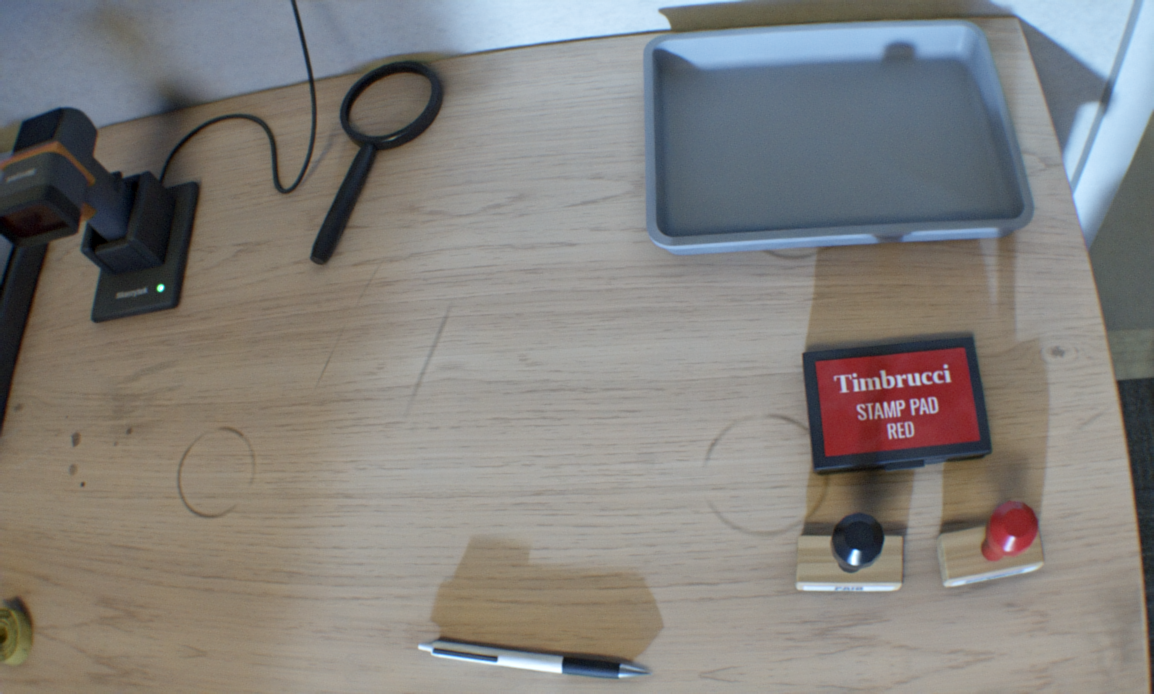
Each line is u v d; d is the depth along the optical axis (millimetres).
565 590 558
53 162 578
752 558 543
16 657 601
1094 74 718
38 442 688
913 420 539
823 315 596
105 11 687
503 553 575
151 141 799
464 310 652
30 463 682
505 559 574
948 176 614
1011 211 588
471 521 588
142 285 712
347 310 672
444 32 733
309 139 751
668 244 605
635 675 523
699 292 621
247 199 739
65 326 731
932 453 529
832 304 598
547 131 701
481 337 640
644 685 525
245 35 729
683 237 605
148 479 650
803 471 558
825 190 628
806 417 571
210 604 600
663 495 570
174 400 674
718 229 633
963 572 493
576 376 614
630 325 621
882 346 562
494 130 712
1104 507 505
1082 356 546
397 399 634
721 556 547
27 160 582
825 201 625
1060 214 589
